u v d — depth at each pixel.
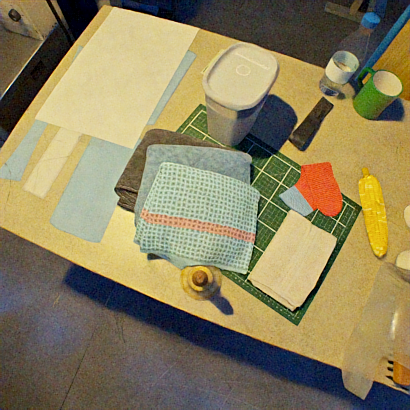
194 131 0.648
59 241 0.569
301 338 0.523
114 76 0.697
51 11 0.713
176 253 0.528
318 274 0.533
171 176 0.511
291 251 0.544
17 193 0.599
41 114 0.660
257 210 0.595
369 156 0.645
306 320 0.533
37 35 0.715
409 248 0.580
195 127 0.652
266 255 0.542
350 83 0.711
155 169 0.541
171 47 0.730
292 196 0.602
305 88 0.700
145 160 0.584
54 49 0.983
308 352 0.515
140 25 0.754
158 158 0.542
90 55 0.719
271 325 0.530
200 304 0.540
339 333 0.526
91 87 0.685
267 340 0.521
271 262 0.537
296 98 0.689
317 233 0.557
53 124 0.653
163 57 0.718
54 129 0.649
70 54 0.721
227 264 0.545
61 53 1.025
